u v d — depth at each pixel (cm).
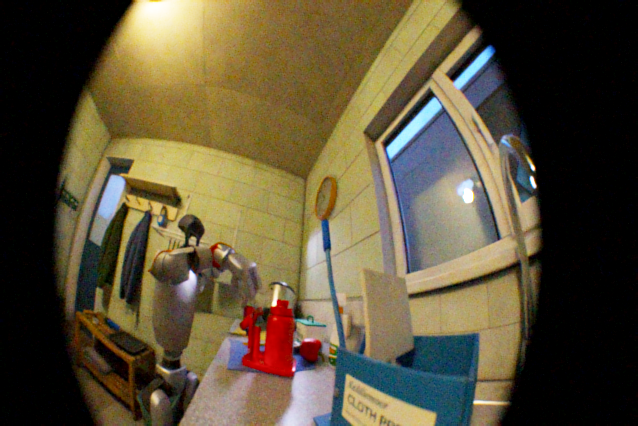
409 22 27.6
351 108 91.2
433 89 33.6
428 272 40.2
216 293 115.3
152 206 100.7
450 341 12.5
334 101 97.7
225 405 17.8
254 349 41.2
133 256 74.9
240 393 22.8
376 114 63.8
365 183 70.7
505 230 11.6
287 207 163.0
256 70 80.0
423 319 31.1
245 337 66.4
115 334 47.5
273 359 36.8
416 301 35.0
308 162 160.0
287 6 43.2
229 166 147.3
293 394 26.5
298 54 70.4
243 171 152.6
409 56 35.0
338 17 45.7
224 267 40.9
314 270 118.0
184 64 61.1
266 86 91.7
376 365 11.5
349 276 73.9
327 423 16.5
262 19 49.4
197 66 66.8
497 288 10.7
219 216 131.6
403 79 42.2
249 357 38.9
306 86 90.6
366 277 18.8
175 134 117.6
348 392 13.8
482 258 19.6
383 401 9.2
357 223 73.9
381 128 69.8
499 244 13.7
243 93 95.5
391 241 59.2
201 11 33.9
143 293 83.3
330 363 43.8
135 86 50.9
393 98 52.5
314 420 17.6
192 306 49.8
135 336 69.2
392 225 61.8
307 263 135.3
